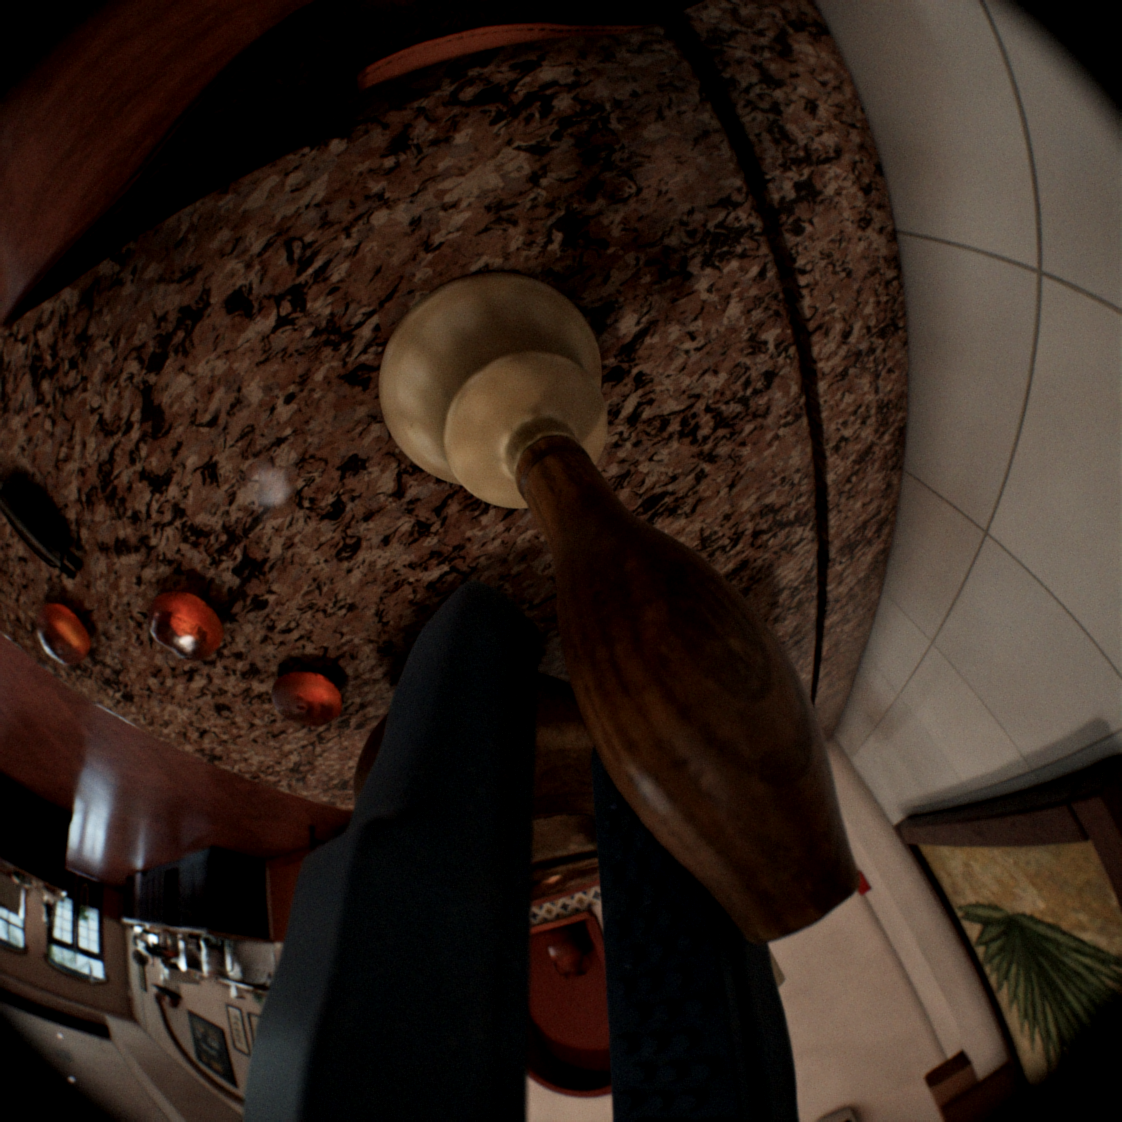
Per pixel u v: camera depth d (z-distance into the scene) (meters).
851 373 0.186
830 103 0.083
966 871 0.303
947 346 0.155
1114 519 0.075
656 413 0.170
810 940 1.022
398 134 0.077
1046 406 0.103
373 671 0.213
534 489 0.077
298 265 0.094
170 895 2.261
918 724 0.422
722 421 0.182
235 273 0.087
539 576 0.207
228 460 0.123
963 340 0.140
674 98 0.084
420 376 0.114
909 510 0.282
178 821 1.960
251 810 2.026
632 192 0.109
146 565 0.130
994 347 0.120
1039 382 0.101
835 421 0.204
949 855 0.361
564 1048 1.171
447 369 0.103
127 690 0.161
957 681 0.297
